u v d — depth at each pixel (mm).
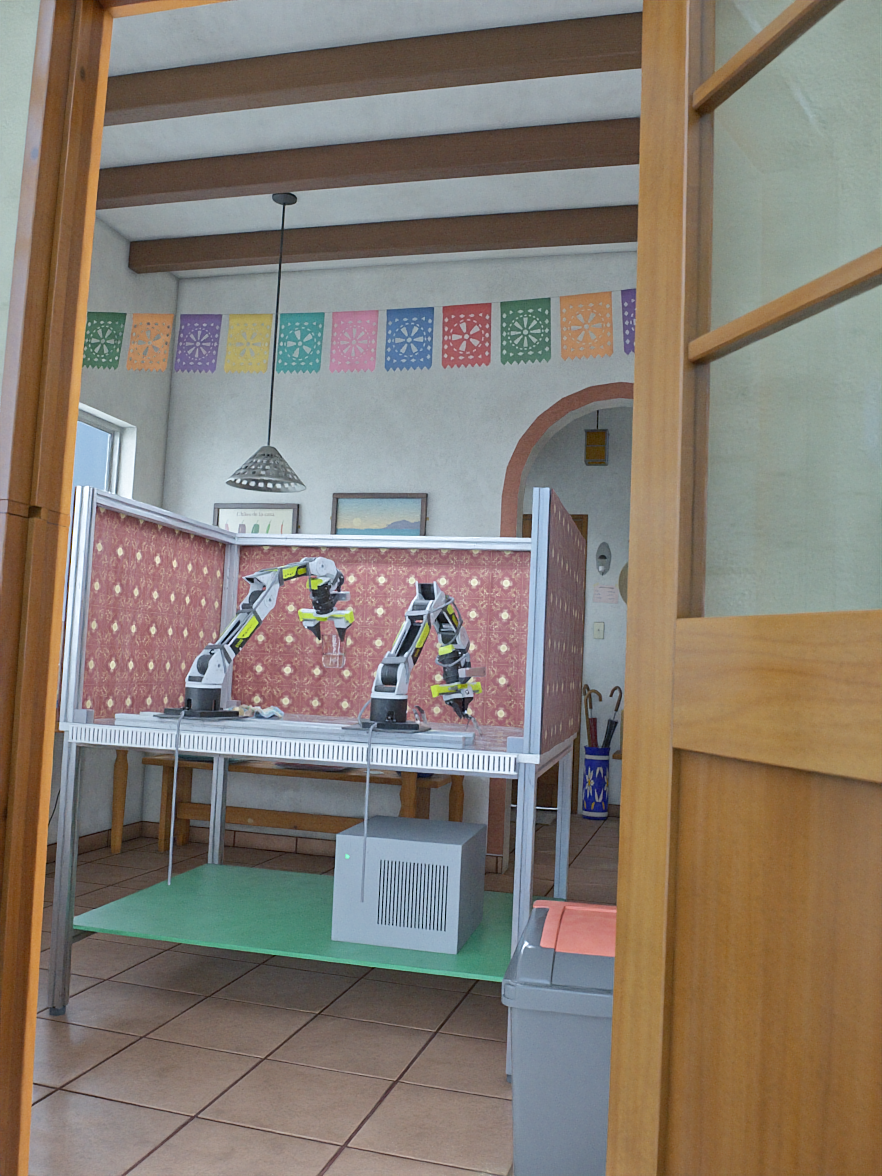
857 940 806
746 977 937
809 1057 847
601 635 6763
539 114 3602
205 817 4859
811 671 867
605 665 6745
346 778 4552
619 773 6659
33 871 1525
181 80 3382
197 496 5231
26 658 1481
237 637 2709
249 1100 2148
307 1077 2285
